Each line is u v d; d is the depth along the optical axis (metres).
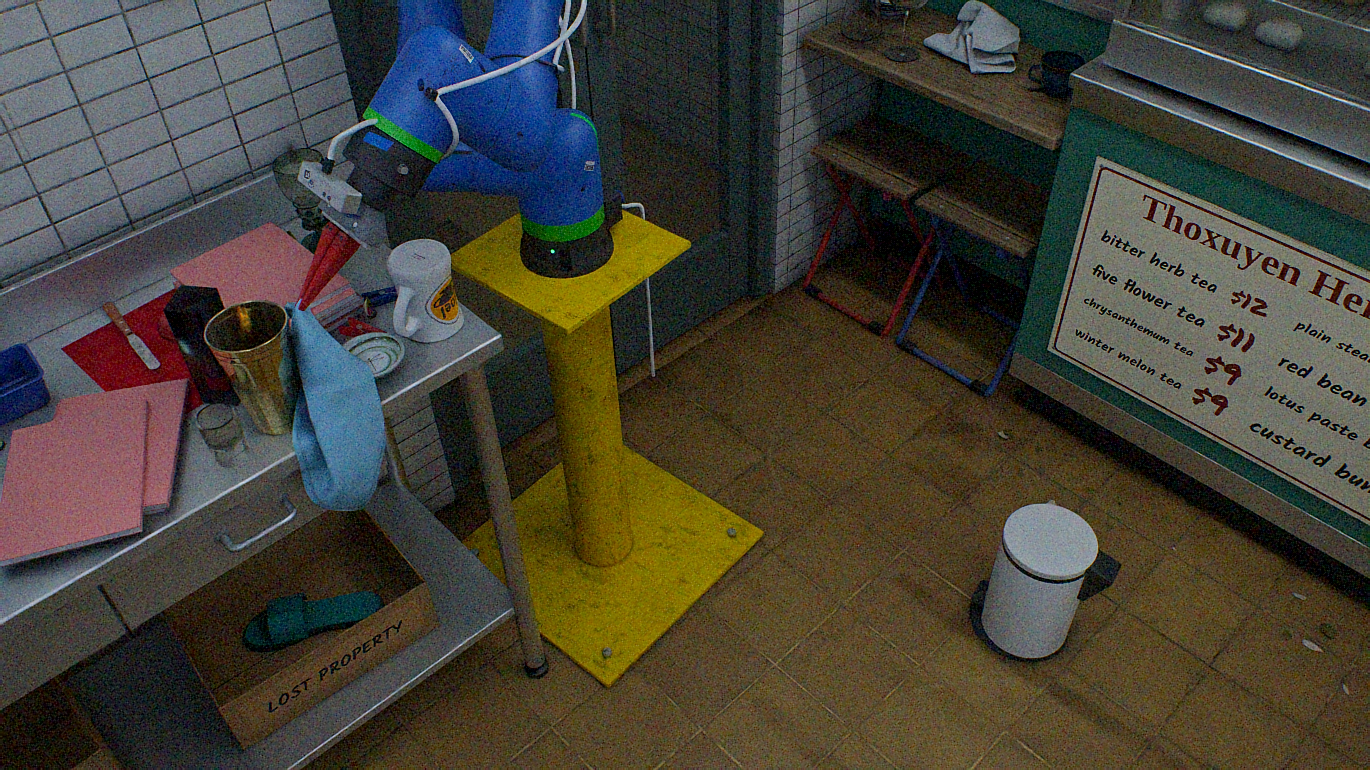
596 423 2.002
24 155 1.458
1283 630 2.133
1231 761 1.933
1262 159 1.830
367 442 1.423
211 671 1.869
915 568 2.276
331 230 1.311
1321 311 1.902
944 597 2.220
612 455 2.082
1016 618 2.033
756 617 2.198
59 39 1.417
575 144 1.616
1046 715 2.015
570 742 2.005
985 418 2.596
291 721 1.803
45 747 1.766
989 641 2.130
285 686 1.749
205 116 1.612
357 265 1.669
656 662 2.126
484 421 1.634
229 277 1.561
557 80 1.418
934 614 2.190
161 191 1.621
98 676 1.875
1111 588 2.222
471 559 2.047
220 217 1.676
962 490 2.431
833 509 2.401
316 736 1.782
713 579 2.255
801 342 2.819
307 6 1.640
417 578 1.882
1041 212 2.460
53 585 1.229
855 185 2.984
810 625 2.180
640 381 2.726
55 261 1.559
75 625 1.297
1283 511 2.173
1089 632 2.146
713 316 2.907
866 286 2.984
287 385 1.356
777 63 2.515
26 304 1.527
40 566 1.250
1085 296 2.279
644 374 2.745
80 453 1.345
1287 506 2.160
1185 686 2.049
